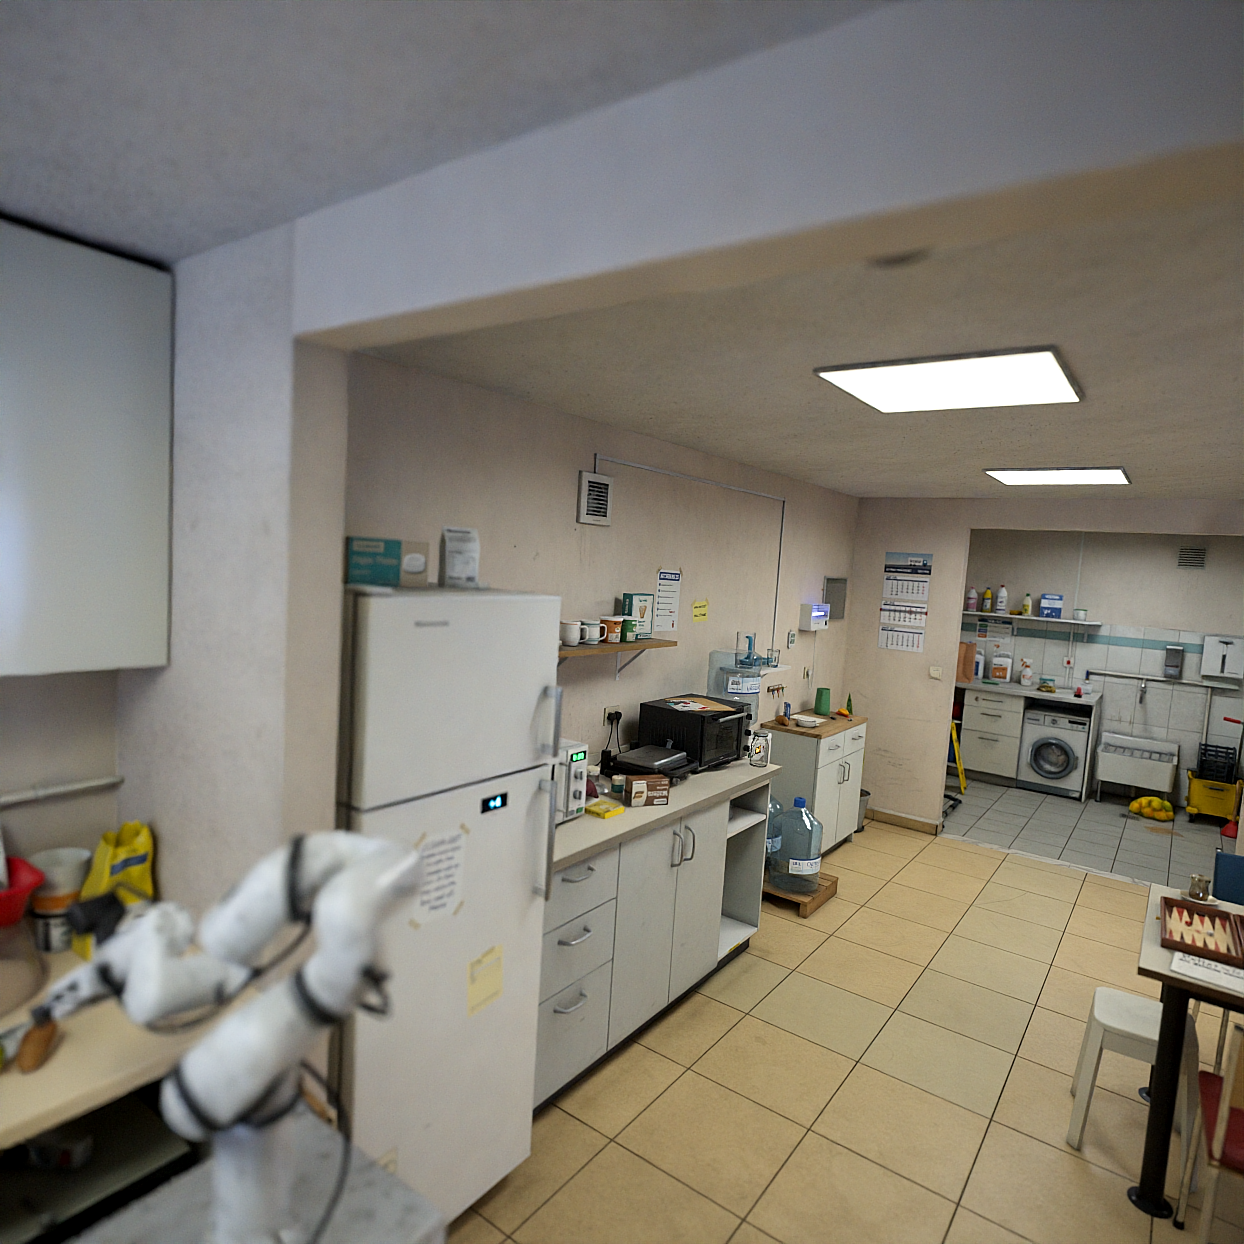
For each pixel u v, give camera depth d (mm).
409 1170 1888
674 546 3839
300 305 1392
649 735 3506
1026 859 5188
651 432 3457
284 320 1424
